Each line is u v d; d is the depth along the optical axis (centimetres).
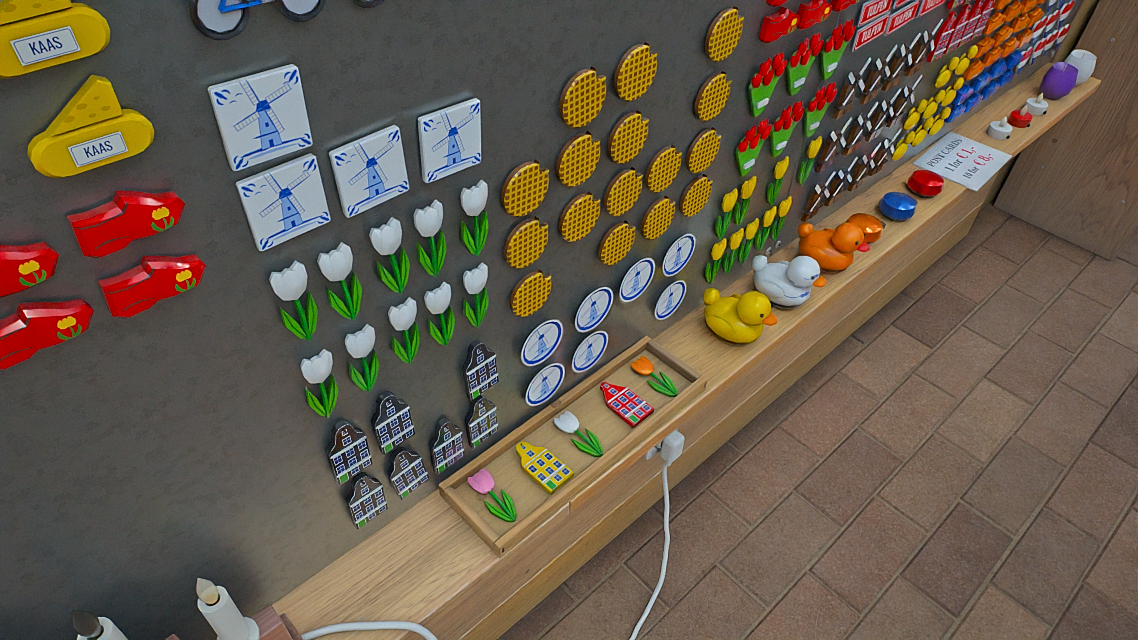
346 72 44.9
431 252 57.6
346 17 43.1
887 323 163.9
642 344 91.7
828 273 105.2
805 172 98.3
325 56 43.5
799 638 113.7
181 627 61.9
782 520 128.0
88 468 47.4
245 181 43.6
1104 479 136.0
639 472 115.7
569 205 66.8
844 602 118.3
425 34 47.3
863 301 153.6
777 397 147.1
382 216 53.0
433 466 74.6
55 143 35.2
